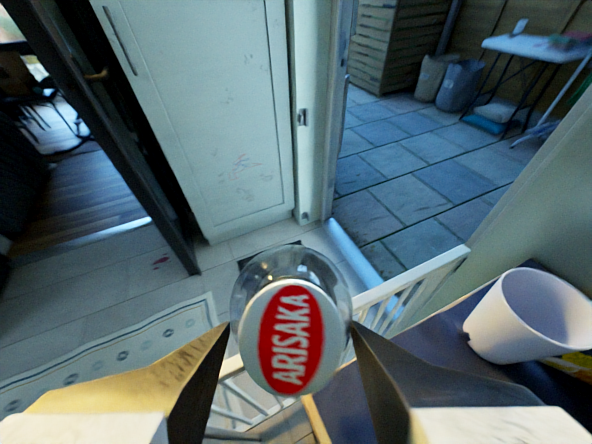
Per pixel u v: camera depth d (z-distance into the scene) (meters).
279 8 0.837
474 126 2.538
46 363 1.105
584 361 0.251
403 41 2.761
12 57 2.323
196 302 1.283
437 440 0.052
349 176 2.017
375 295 0.455
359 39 3.072
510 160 2.094
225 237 1.558
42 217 1.803
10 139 1.837
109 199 1.920
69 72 0.646
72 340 1.182
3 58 2.319
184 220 1.531
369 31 2.884
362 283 1.336
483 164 2.067
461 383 0.070
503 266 0.451
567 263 0.360
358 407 0.262
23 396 1.024
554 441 0.052
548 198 0.356
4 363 1.121
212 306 1.265
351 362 0.292
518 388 0.068
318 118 1.151
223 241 1.575
